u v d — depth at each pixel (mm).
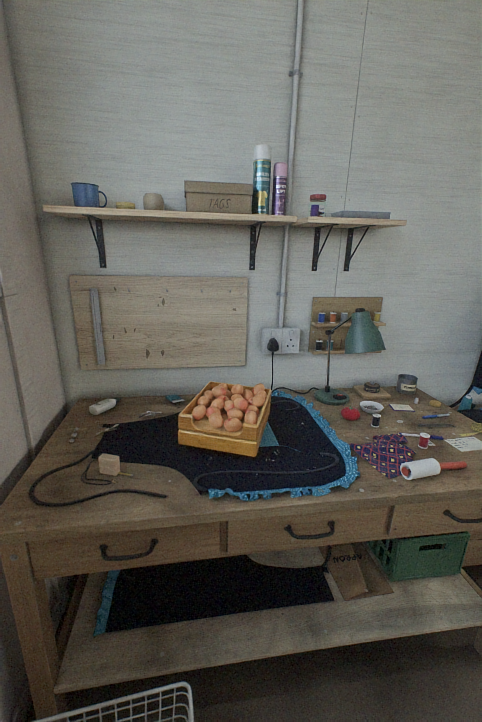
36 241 1268
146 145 1268
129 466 1040
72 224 1310
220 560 1396
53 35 1139
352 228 1438
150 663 1057
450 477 1025
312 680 1211
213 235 1398
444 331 1698
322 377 1674
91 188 1165
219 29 1199
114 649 1091
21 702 1074
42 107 1190
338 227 1443
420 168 1442
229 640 1121
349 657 1281
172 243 1384
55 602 1362
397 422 1352
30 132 1206
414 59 1318
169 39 1186
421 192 1473
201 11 1177
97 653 1080
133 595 1253
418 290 1610
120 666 1048
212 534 922
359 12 1247
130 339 1460
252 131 1307
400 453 1112
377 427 1308
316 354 1562
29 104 1183
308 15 1226
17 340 1072
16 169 1137
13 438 1065
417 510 1009
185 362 1528
